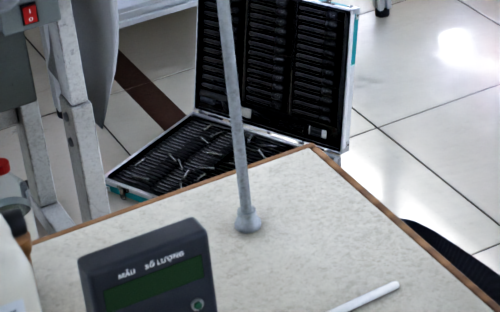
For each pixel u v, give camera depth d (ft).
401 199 9.178
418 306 4.304
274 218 4.783
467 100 10.196
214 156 9.662
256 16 9.634
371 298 4.338
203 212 4.854
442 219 8.943
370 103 10.287
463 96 10.254
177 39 11.462
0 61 7.703
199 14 9.925
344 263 4.528
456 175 9.362
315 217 4.767
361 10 11.617
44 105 10.707
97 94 7.855
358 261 4.530
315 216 4.772
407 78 10.559
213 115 10.100
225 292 4.452
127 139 10.155
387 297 4.356
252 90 9.832
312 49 9.419
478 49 10.852
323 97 9.488
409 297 4.346
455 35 11.085
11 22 6.891
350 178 4.955
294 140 9.937
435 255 4.521
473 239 8.729
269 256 4.597
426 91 10.365
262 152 9.639
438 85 10.426
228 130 9.949
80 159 7.701
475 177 9.321
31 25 6.950
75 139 7.643
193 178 9.454
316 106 9.533
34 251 4.743
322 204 4.830
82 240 4.773
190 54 11.213
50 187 9.058
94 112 7.941
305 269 4.519
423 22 11.328
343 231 4.681
